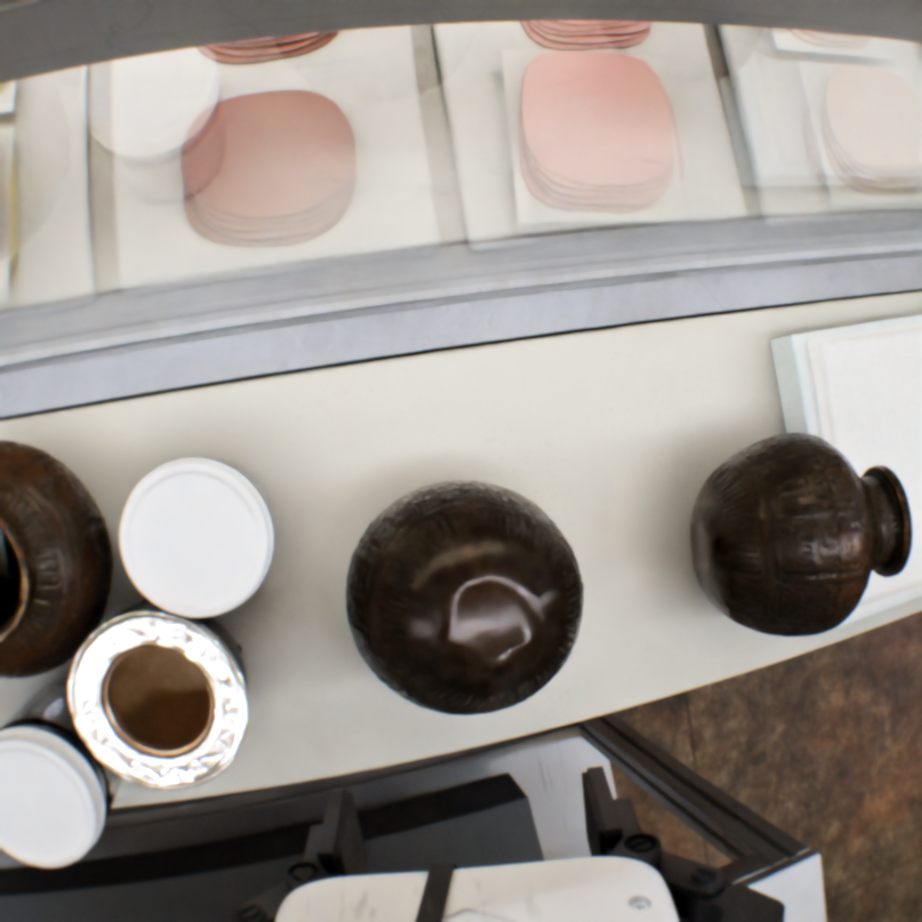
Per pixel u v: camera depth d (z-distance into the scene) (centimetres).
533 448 55.9
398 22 9.9
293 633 50.6
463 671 40.7
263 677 49.9
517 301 56.1
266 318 48.3
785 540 47.9
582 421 56.9
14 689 44.8
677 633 58.1
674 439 58.8
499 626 41.2
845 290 63.9
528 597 41.8
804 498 48.3
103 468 47.7
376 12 9.5
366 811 110.5
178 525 37.5
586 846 120.2
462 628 40.7
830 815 150.4
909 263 66.1
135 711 43.5
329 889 19.3
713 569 50.7
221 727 39.4
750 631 59.8
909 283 65.9
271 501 50.8
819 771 149.9
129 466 48.2
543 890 19.1
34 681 45.3
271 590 50.4
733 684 145.2
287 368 51.5
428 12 9.8
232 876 95.4
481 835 105.7
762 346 61.3
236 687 39.8
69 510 39.1
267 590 50.4
